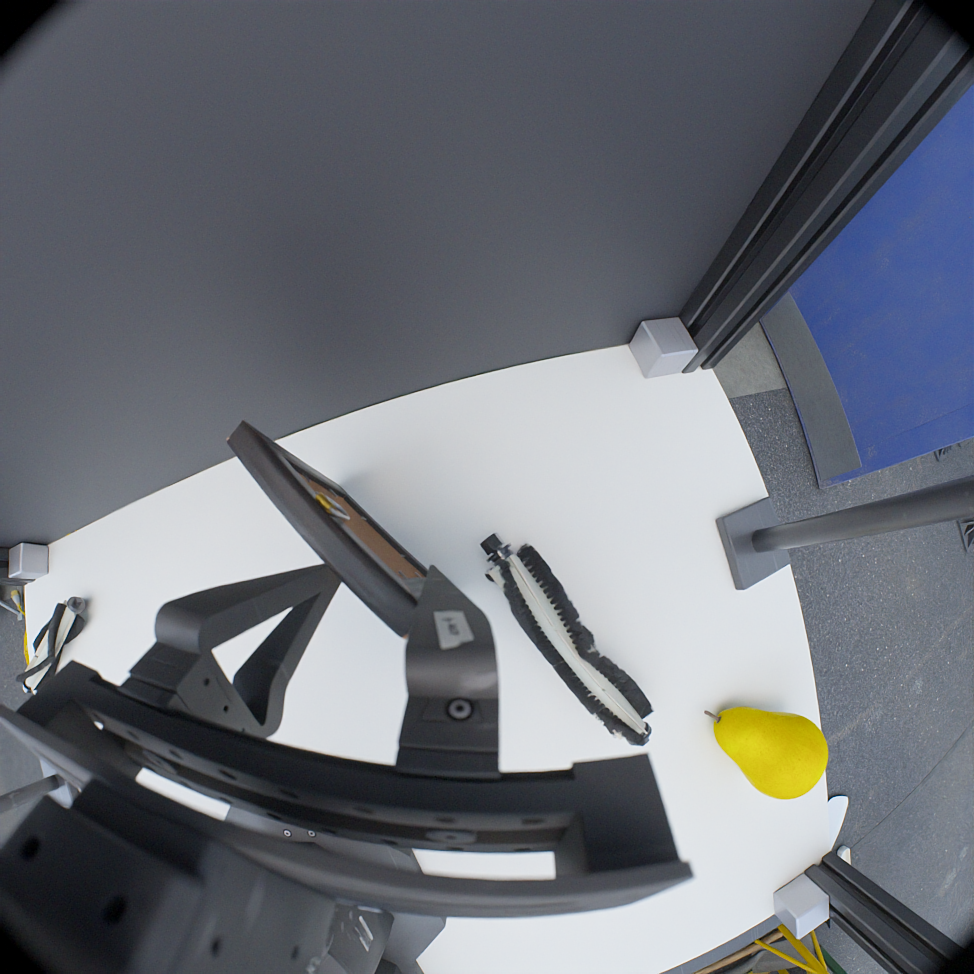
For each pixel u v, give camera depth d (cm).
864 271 70.1
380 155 9.0
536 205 13.1
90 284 7.8
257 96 5.5
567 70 7.0
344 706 21.2
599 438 25.7
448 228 13.4
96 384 12.0
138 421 16.3
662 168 11.5
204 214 8.3
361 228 12.0
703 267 19.1
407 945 14.9
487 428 25.9
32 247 5.2
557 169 11.3
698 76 7.0
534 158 10.6
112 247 7.2
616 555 23.8
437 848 5.4
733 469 25.2
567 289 19.7
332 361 19.9
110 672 20.6
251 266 11.4
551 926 16.2
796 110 7.6
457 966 14.9
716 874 16.8
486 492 24.8
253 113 5.9
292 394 21.4
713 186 12.5
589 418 26.1
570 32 5.7
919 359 59.7
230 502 24.6
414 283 16.2
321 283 14.0
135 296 9.5
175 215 7.7
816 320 97.8
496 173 11.1
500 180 11.4
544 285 18.9
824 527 15.5
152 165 5.7
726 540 23.1
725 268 17.7
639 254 17.4
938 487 8.5
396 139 8.6
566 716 21.2
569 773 5.1
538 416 26.1
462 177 10.9
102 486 20.0
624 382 26.9
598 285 19.8
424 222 12.7
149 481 22.9
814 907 12.2
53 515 19.6
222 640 7.3
